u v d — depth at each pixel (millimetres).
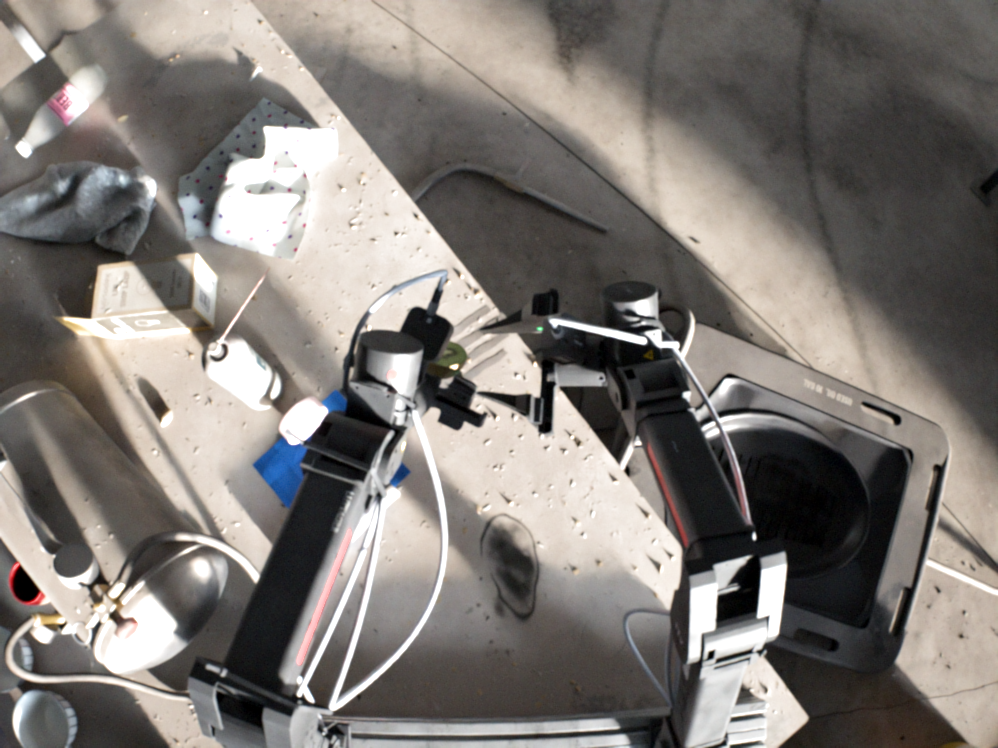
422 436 664
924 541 1575
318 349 1033
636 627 916
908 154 2158
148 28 1234
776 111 2195
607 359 776
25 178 1136
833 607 1548
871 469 1649
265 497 970
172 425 1000
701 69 2242
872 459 1655
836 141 2165
